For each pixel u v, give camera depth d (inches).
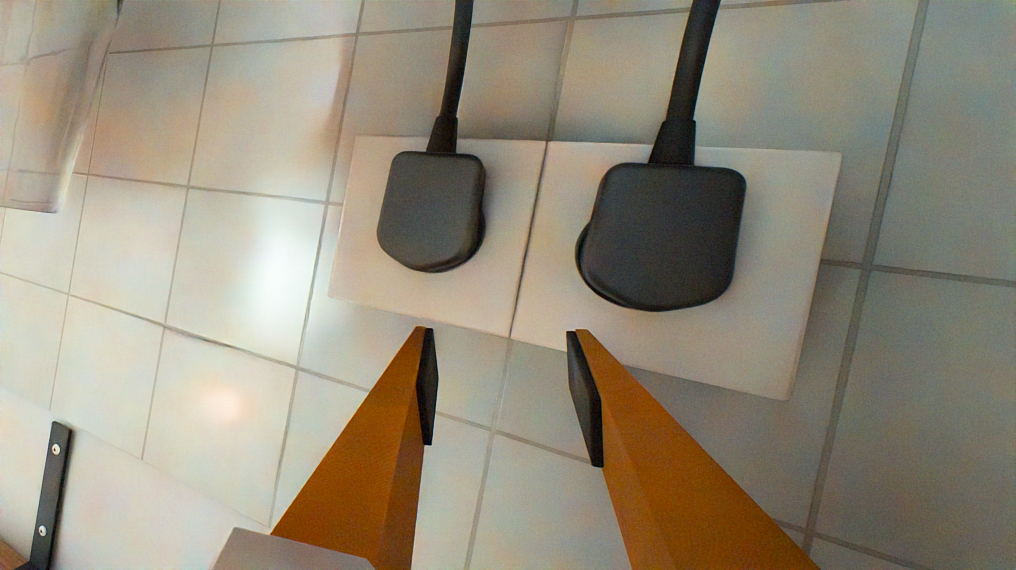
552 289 7.81
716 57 8.20
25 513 17.46
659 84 8.57
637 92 8.72
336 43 11.83
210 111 13.71
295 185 12.17
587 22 9.18
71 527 16.19
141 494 14.71
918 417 6.84
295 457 11.70
